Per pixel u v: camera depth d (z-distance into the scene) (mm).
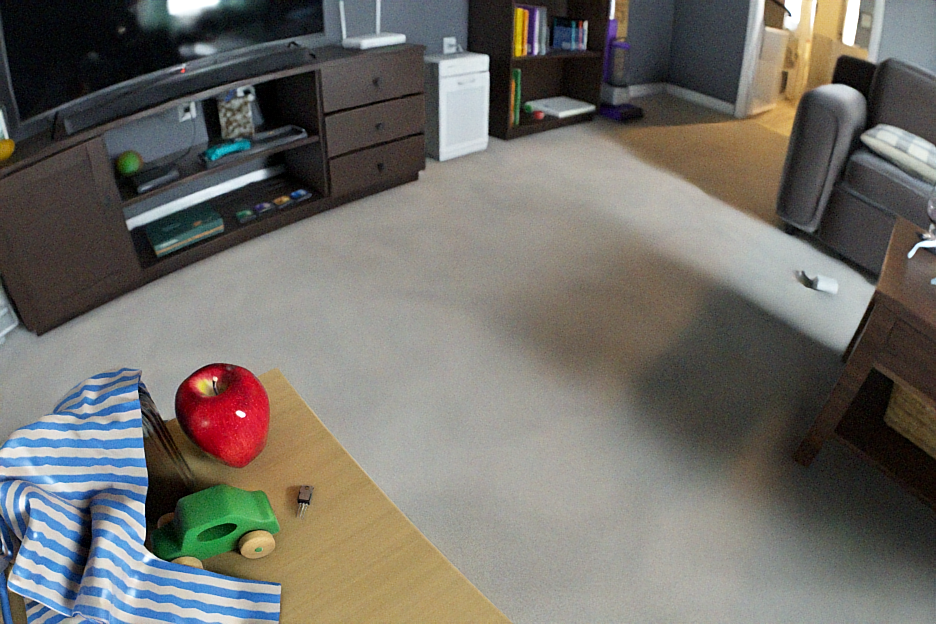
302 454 412
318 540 350
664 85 3690
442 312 1395
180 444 412
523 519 910
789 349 1273
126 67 1246
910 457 800
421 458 1022
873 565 733
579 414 1112
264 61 1389
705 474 969
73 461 279
